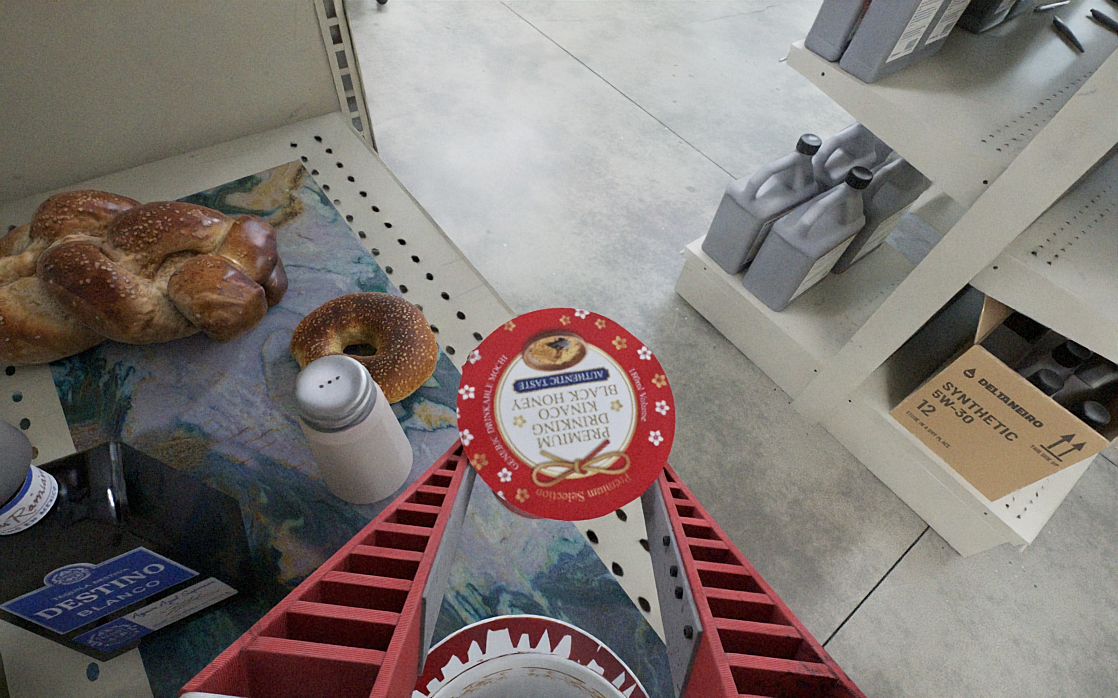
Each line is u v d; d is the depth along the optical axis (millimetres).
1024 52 1031
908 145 898
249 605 315
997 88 944
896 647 1082
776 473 1273
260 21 510
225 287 373
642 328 1483
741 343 1442
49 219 383
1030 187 779
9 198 487
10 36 417
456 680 196
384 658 97
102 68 464
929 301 971
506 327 183
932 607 1131
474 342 439
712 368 1427
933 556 1192
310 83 577
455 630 316
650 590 343
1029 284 852
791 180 1262
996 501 1097
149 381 390
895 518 1234
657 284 1579
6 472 184
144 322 368
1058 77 985
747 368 1436
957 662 1075
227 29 499
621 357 184
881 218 1265
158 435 368
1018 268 854
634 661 315
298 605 106
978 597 1150
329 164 546
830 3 902
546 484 164
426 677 288
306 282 452
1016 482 1035
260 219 440
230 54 514
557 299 1517
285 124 591
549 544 348
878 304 1378
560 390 176
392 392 379
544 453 168
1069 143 723
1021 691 1055
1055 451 953
